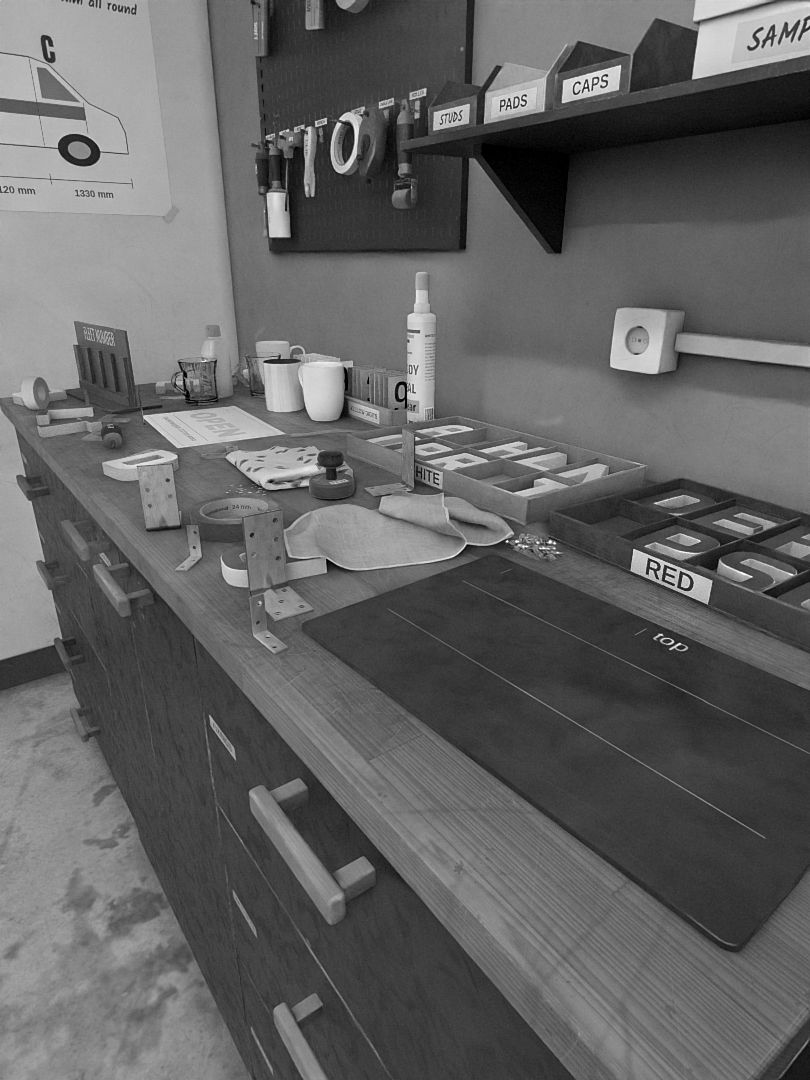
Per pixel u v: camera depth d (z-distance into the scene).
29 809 1.609
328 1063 0.689
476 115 0.885
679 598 0.664
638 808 0.404
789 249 0.801
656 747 0.455
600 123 0.781
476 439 1.195
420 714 0.487
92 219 1.803
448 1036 0.445
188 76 1.828
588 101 0.751
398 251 1.391
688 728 0.473
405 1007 0.493
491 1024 0.395
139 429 1.305
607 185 0.974
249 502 0.864
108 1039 1.137
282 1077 0.877
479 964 0.349
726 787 0.420
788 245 0.801
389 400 1.292
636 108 0.701
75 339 1.870
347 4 1.245
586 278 1.039
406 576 0.708
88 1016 1.171
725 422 0.913
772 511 0.817
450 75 1.147
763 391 0.863
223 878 0.892
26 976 1.236
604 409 1.067
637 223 0.950
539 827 0.397
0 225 1.692
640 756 0.446
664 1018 0.298
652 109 0.706
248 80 1.720
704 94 0.640
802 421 0.833
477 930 0.343
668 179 0.900
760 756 0.447
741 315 0.863
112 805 1.621
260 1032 0.924
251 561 0.654
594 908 0.348
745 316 0.860
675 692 0.512
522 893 0.356
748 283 0.848
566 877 0.365
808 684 0.531
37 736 1.853
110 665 1.263
